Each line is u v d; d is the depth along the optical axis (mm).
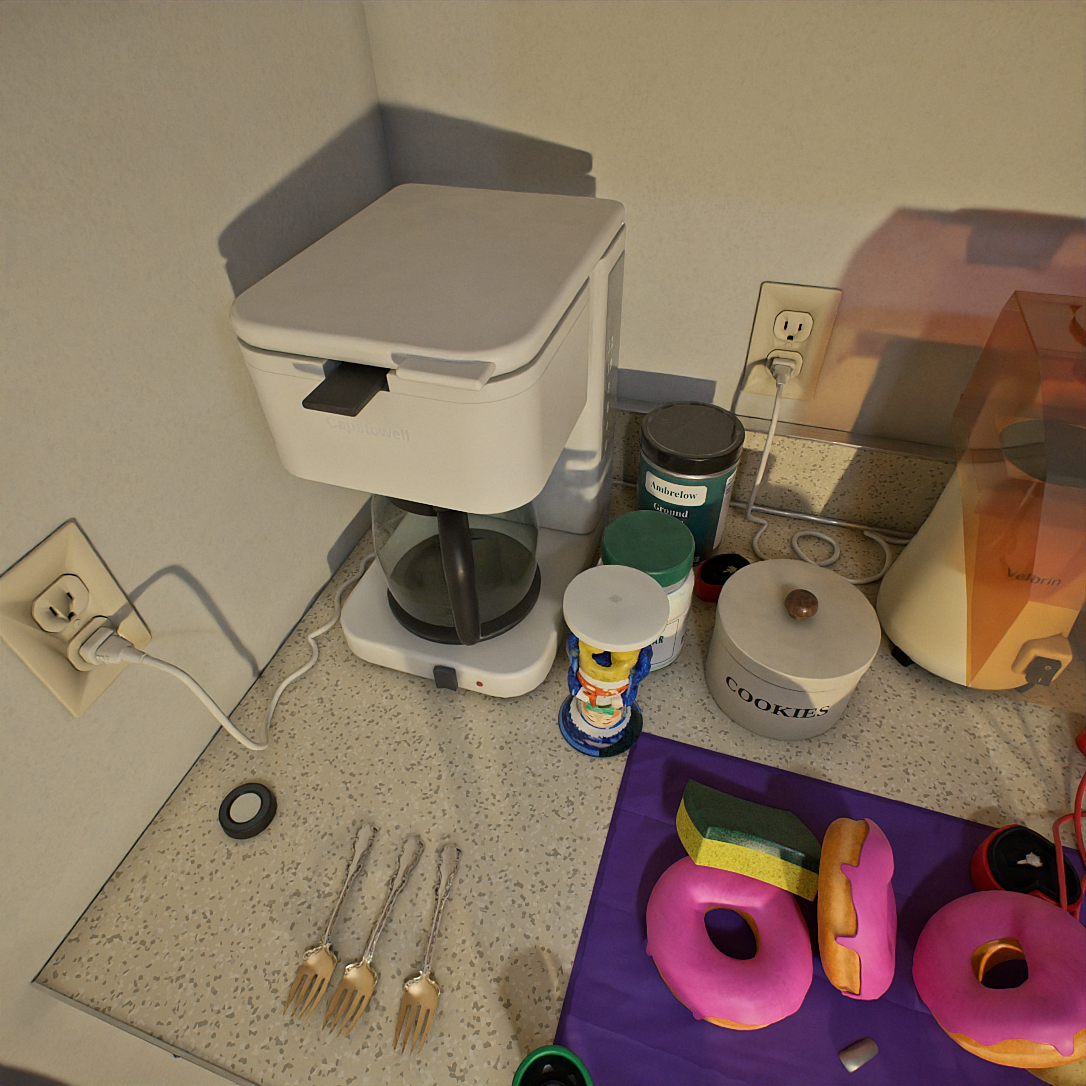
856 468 698
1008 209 532
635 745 564
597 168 606
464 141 626
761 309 639
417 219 515
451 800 535
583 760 557
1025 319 579
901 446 676
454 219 512
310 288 431
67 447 402
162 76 413
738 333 666
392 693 608
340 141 585
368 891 489
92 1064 523
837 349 646
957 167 524
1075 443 528
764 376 682
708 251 623
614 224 507
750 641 525
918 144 522
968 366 619
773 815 482
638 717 575
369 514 763
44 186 361
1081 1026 355
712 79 536
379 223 511
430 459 423
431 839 514
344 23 560
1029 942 397
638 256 646
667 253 636
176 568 504
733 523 754
